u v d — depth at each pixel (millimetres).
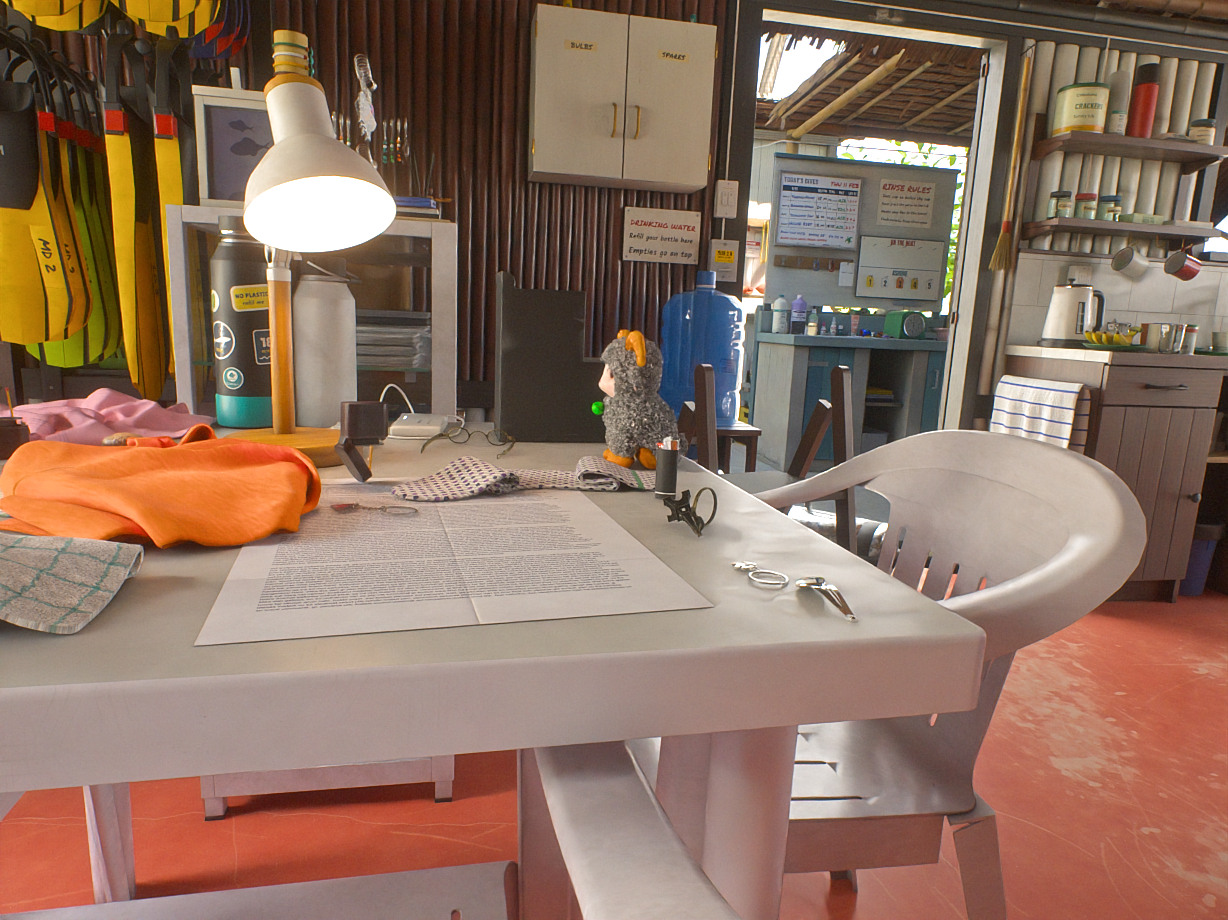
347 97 2385
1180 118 2950
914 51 3147
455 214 2509
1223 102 2962
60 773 369
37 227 1583
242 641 420
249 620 448
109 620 441
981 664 485
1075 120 2701
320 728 394
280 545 588
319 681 389
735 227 2687
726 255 2657
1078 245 2950
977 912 837
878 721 1024
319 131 803
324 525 646
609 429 978
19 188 1550
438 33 2399
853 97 4346
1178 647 2374
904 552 1082
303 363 1131
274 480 664
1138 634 2465
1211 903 1295
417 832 1380
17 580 437
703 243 2685
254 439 891
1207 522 2925
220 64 2302
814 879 1308
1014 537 900
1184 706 1991
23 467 674
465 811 1444
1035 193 2923
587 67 2321
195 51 1816
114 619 443
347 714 396
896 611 511
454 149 2471
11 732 361
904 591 551
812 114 5110
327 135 810
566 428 1118
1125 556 737
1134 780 1646
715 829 573
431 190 2022
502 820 1423
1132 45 2844
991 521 949
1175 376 2569
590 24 2300
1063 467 874
